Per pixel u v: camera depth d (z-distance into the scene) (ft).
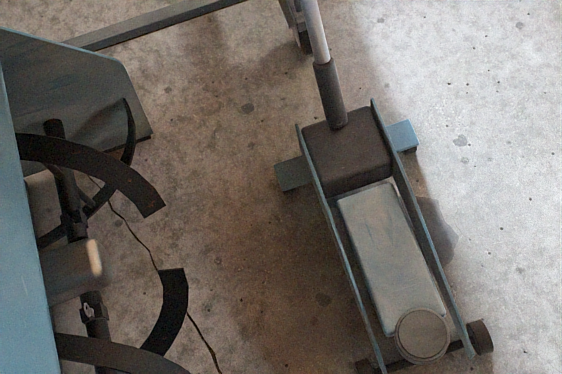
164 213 5.027
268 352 4.606
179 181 5.102
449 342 4.510
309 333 4.622
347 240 4.816
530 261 4.637
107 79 4.442
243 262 4.838
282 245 4.852
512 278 4.610
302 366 4.553
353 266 4.748
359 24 5.407
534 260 4.637
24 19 5.753
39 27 5.710
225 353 4.633
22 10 5.787
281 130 5.161
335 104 4.510
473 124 5.019
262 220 4.931
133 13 5.663
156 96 5.372
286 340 4.621
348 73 5.268
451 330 4.535
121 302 4.830
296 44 5.404
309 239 4.847
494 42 5.231
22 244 3.266
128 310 4.804
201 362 4.630
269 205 4.965
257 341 4.639
